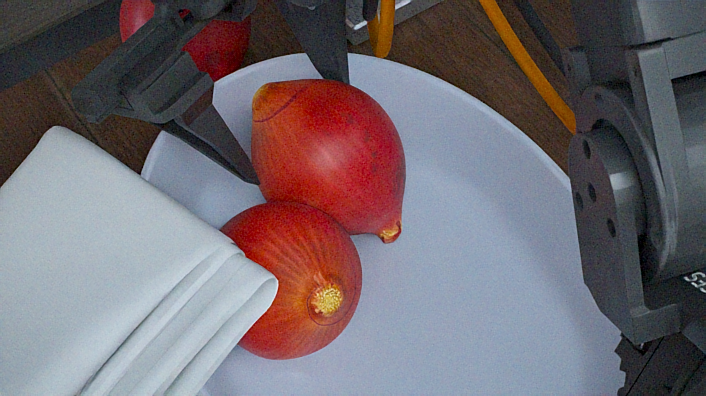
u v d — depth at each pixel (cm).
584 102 38.0
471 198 65.1
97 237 54.6
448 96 63.7
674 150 34.2
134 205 55.1
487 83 70.8
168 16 55.8
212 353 53.0
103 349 51.6
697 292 37.0
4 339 52.8
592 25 36.8
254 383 59.7
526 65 51.1
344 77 63.2
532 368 59.6
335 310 54.8
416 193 65.7
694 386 35.3
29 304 53.5
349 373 59.8
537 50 72.1
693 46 34.1
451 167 65.6
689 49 34.1
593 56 38.2
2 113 70.8
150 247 53.7
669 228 34.6
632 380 41.0
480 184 64.6
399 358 60.2
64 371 51.1
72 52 73.7
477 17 73.7
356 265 56.9
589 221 38.0
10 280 54.3
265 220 56.2
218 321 52.0
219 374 59.5
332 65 63.0
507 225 63.9
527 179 62.0
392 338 60.9
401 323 61.3
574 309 60.7
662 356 40.2
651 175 34.4
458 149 64.8
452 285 62.5
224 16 58.2
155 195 55.3
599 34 36.5
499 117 62.3
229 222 57.7
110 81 54.3
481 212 64.7
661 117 34.0
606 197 36.0
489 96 70.3
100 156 56.8
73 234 54.9
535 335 60.7
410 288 62.4
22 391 50.8
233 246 53.9
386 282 62.7
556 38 72.6
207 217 65.1
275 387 59.5
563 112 50.1
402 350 60.5
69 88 71.7
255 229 55.9
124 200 55.3
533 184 61.7
